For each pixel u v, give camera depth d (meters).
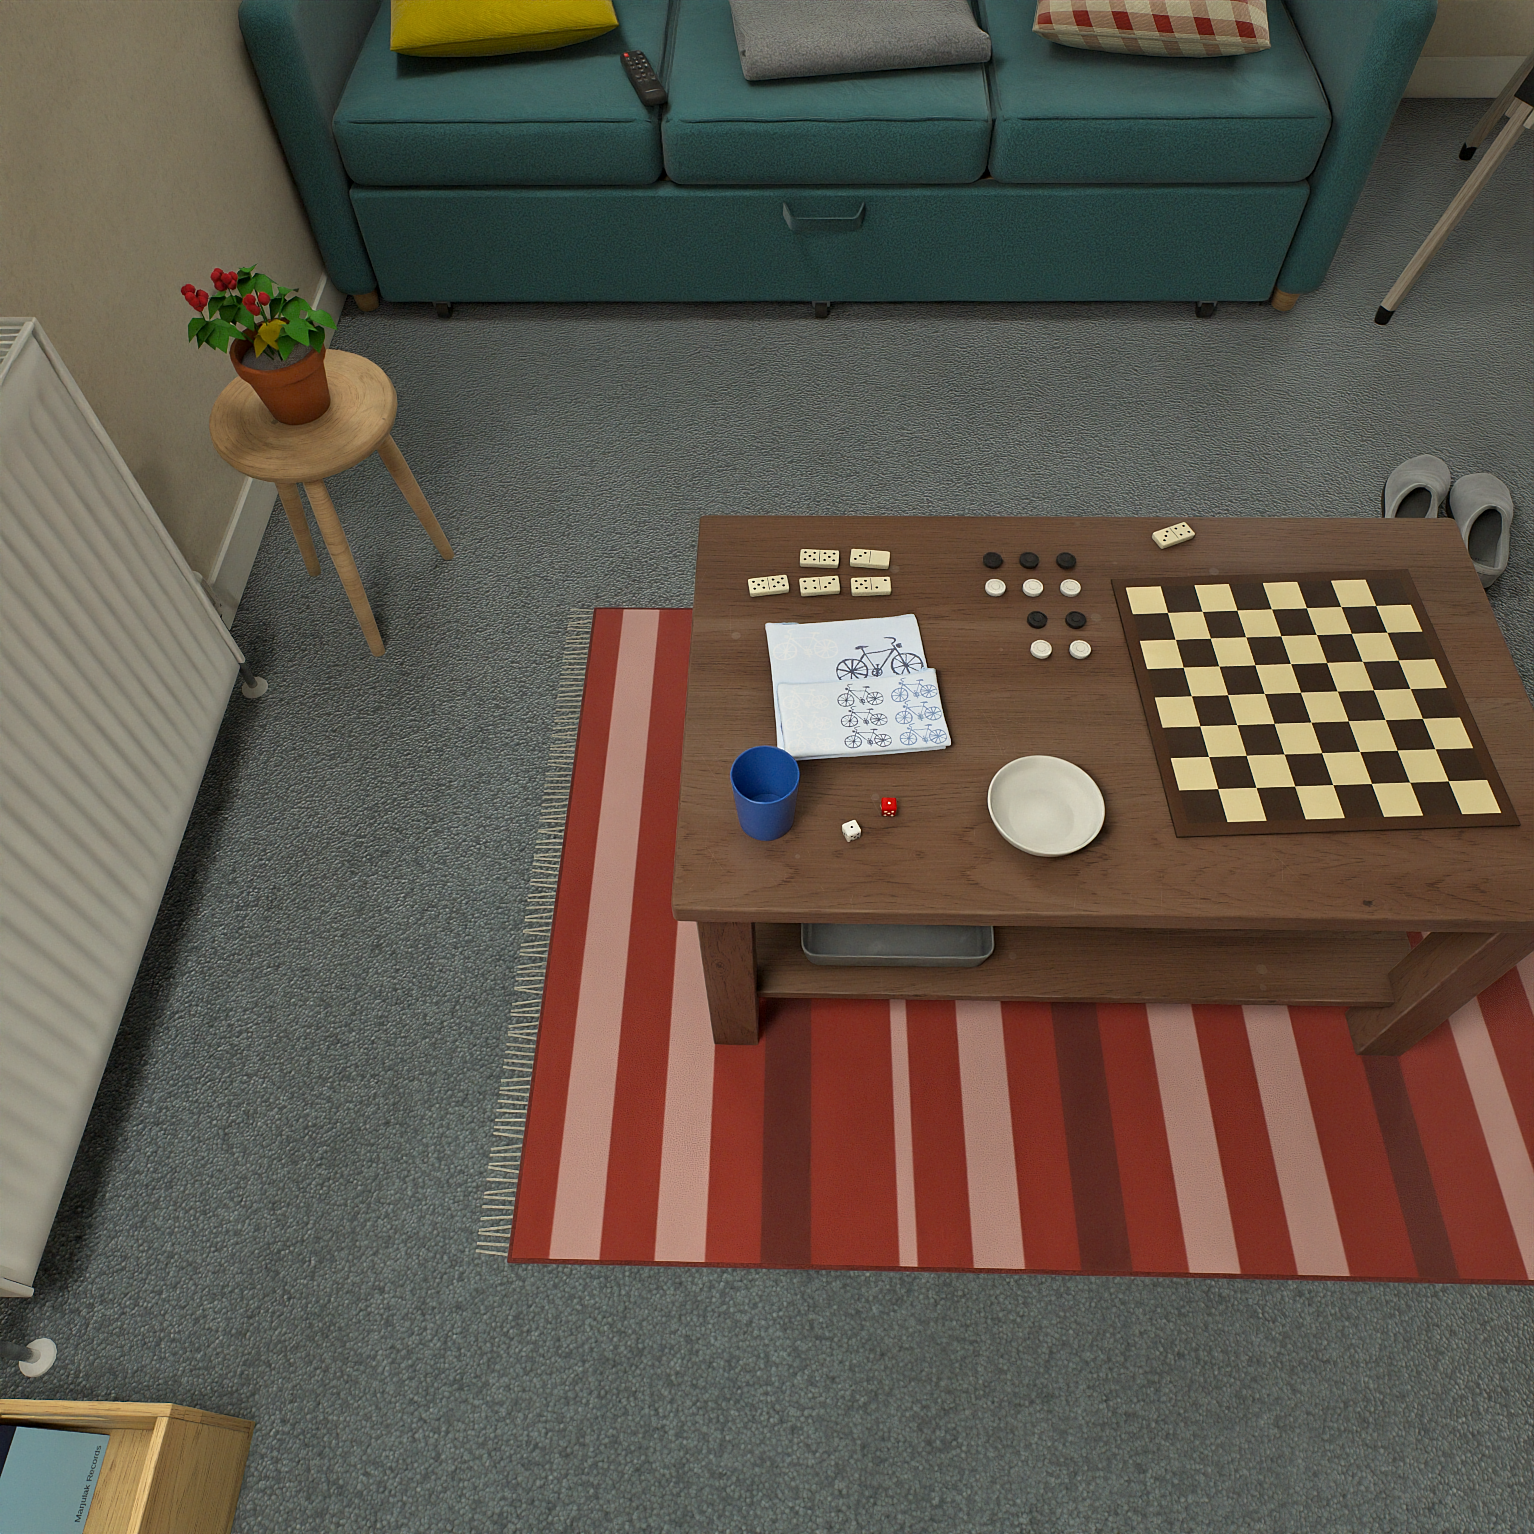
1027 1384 1.355
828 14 2.155
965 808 1.254
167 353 1.804
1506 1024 1.573
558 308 2.463
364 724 1.884
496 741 1.862
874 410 2.272
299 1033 1.602
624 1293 1.415
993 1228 1.443
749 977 1.386
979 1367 1.365
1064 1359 1.368
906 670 1.347
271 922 1.695
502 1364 1.376
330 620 2.005
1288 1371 1.357
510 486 2.175
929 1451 1.320
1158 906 1.187
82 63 1.583
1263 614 1.389
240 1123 1.536
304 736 1.873
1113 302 2.442
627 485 2.171
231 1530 1.291
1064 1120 1.513
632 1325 1.396
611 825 1.766
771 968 1.491
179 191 1.834
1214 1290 1.406
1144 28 2.064
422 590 2.039
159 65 1.773
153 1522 1.132
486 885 1.721
